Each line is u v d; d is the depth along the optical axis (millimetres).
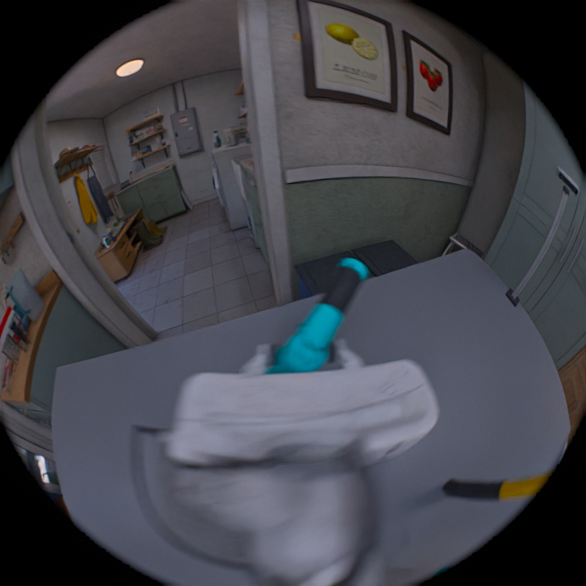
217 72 1420
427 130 585
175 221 2700
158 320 1382
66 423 160
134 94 977
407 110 487
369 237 1024
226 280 1636
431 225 1154
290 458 98
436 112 488
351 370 145
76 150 643
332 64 316
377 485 163
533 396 140
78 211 1123
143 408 247
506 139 402
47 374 238
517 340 254
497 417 166
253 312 1392
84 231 1277
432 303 367
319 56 285
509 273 619
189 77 1292
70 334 447
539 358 189
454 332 312
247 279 1628
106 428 199
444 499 104
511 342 257
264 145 514
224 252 1922
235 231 2199
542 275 374
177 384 285
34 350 202
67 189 842
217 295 1526
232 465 91
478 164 814
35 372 175
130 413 235
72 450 118
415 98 434
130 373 291
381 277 429
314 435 90
